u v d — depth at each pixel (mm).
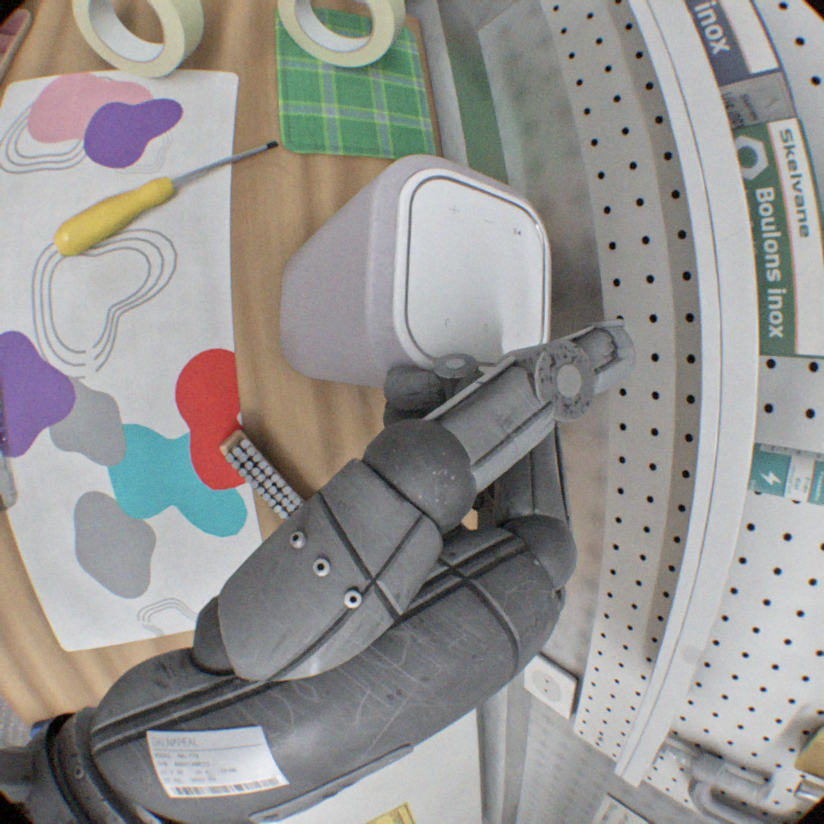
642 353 228
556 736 406
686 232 181
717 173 92
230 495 298
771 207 91
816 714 120
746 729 166
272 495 304
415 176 154
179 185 244
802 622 143
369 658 60
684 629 135
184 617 281
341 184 317
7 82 134
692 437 208
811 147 102
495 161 316
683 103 91
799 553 149
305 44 260
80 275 214
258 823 54
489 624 65
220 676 58
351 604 59
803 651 139
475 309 179
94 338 228
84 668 227
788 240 89
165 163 234
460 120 336
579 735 335
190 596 283
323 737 52
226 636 60
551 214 285
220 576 297
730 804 160
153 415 259
